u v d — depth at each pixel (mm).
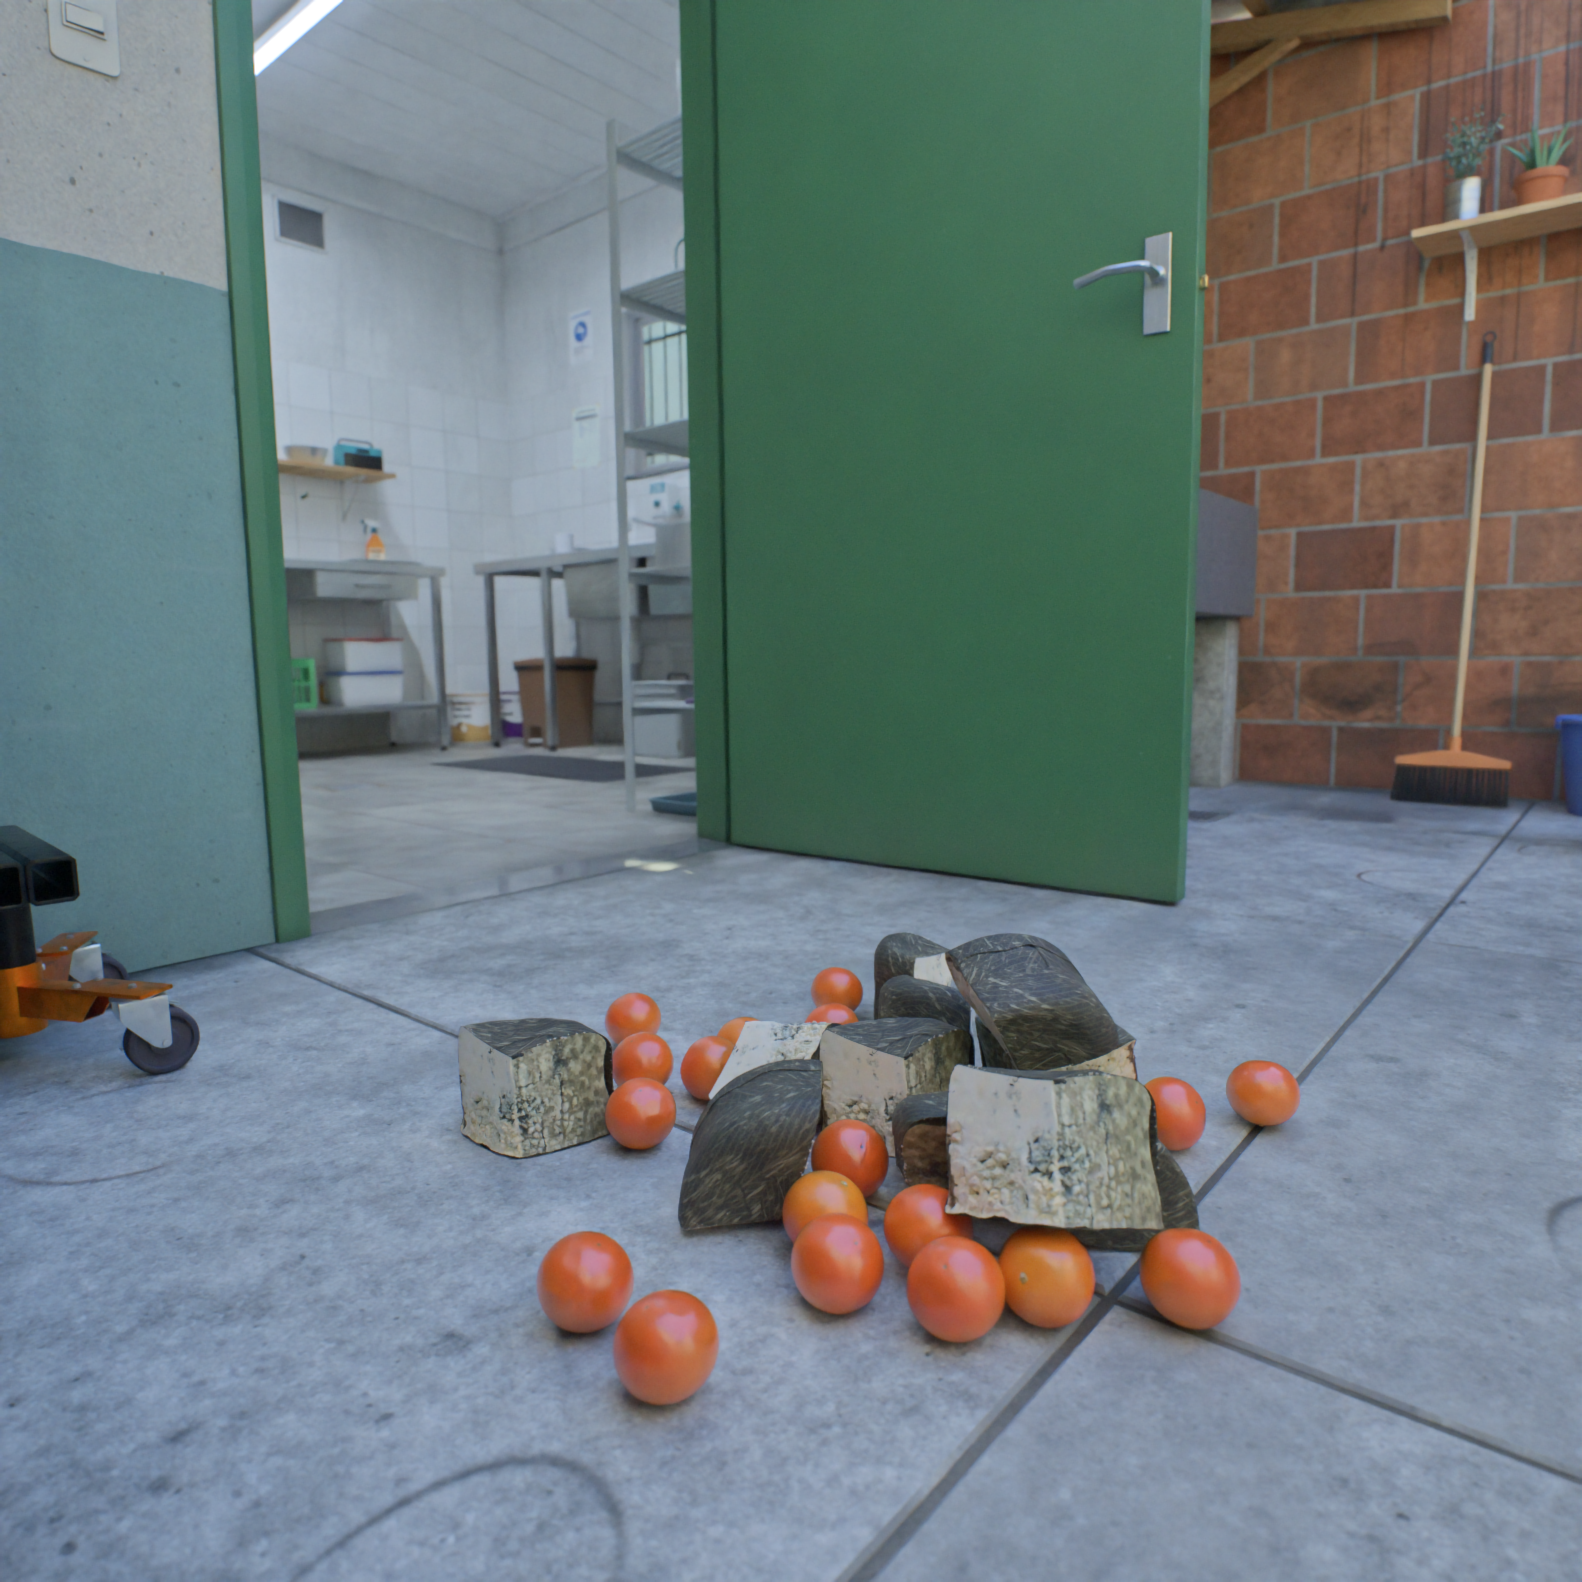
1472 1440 556
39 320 1294
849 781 2126
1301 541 3208
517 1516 512
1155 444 1677
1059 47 1697
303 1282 711
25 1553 487
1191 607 1688
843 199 1984
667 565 2790
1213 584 2908
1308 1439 556
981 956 873
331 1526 506
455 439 5468
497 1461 548
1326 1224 768
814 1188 723
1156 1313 672
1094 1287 649
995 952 874
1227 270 3256
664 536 2791
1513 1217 771
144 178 1370
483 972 1424
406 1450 556
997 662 1893
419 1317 672
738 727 2296
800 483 2120
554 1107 899
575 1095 911
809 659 2155
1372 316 3016
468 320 5474
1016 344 1803
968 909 1749
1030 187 1755
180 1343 645
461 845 2407
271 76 4149
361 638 4740
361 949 1543
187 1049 1096
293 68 4098
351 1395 599
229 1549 491
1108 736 1780
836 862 2164
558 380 5401
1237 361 3268
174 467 1428
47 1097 1018
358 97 4329
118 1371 618
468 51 4015
